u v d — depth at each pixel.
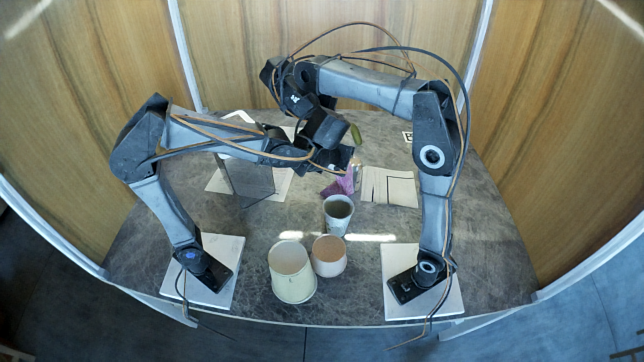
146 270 0.558
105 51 0.499
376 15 0.811
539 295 0.454
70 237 0.438
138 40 0.633
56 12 0.284
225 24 0.852
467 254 0.600
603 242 0.305
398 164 0.869
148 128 0.264
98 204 0.555
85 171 0.500
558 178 0.474
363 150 0.925
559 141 0.466
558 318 0.927
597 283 1.004
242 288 0.548
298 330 1.075
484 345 0.932
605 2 0.208
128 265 0.561
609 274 1.020
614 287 0.931
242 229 0.673
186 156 0.913
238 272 0.579
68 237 0.431
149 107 0.297
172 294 0.504
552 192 0.497
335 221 0.581
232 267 0.571
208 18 0.826
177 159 0.901
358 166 0.681
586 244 0.356
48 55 0.308
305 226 0.683
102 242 0.563
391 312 0.490
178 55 0.904
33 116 0.306
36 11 0.227
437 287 0.525
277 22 0.855
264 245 0.638
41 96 0.319
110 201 0.609
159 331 0.995
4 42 0.176
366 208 0.728
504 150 0.737
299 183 0.802
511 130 0.689
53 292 0.994
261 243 0.642
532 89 0.556
